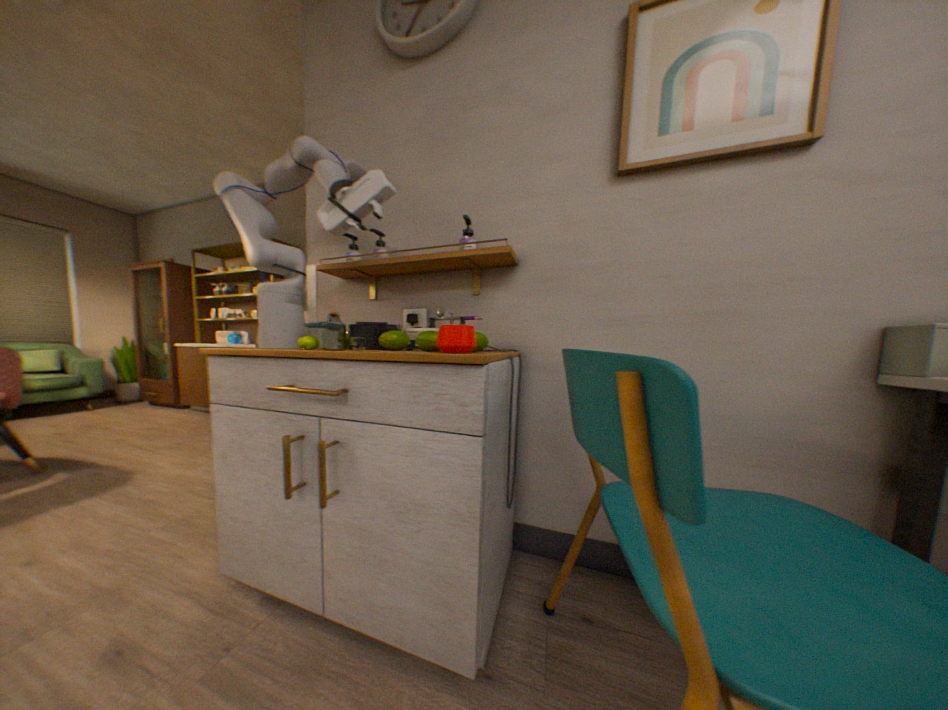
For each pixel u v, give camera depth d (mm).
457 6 711
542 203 724
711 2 577
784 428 601
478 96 755
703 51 587
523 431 786
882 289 537
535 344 757
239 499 603
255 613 613
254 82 1467
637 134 635
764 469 617
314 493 529
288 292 629
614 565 729
